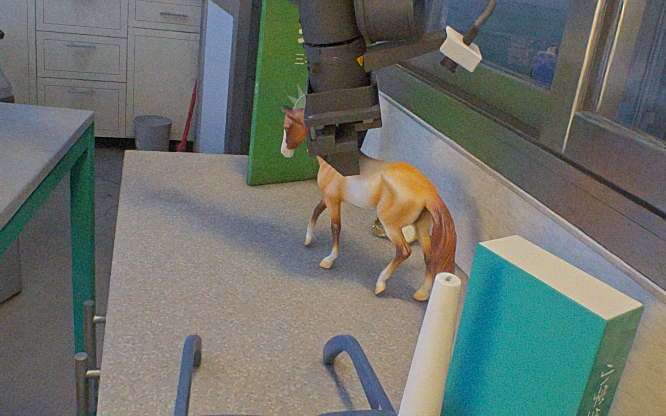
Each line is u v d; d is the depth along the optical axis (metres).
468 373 0.415
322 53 0.540
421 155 0.803
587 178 0.499
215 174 0.859
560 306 0.348
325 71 0.547
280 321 0.541
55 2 2.904
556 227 0.535
